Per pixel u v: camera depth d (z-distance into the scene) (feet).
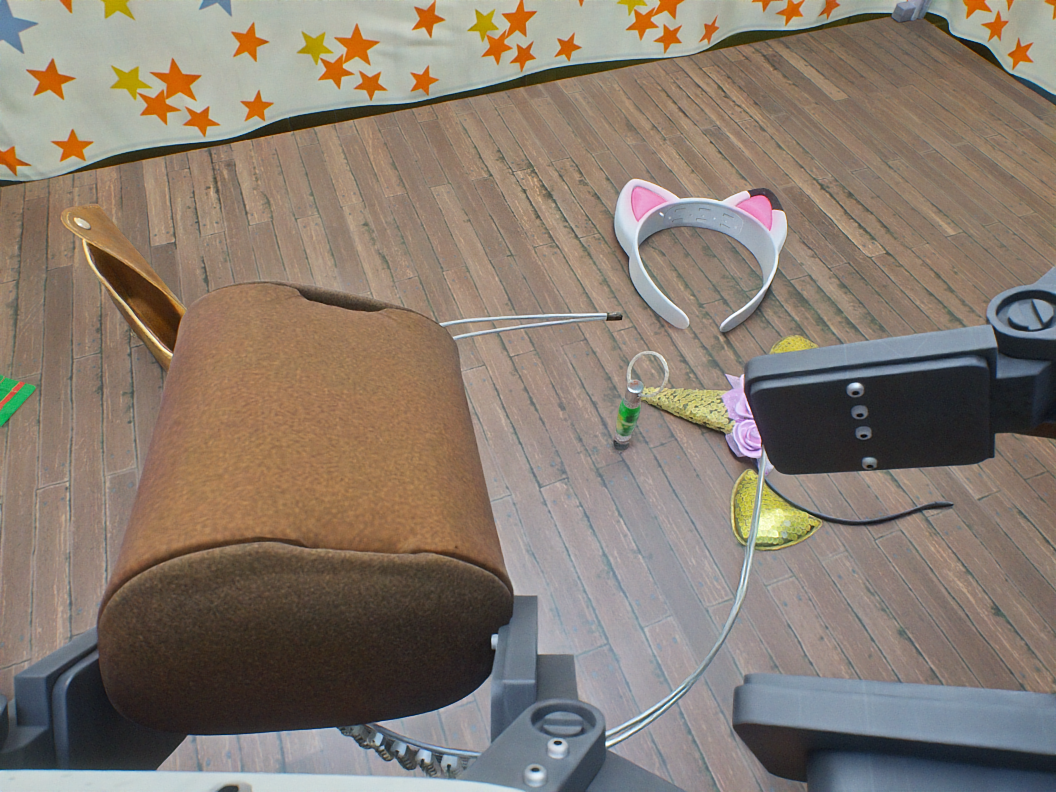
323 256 2.064
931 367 0.372
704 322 1.924
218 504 0.364
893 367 0.382
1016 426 0.401
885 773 0.290
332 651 0.371
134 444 1.662
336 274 2.019
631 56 2.771
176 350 0.496
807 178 2.324
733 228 2.109
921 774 0.284
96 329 1.880
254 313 0.507
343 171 2.314
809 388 0.404
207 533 0.345
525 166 2.343
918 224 2.188
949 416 0.397
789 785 1.248
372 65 2.440
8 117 2.098
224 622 0.348
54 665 0.362
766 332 1.905
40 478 1.603
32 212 2.167
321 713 0.404
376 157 2.363
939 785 0.280
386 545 0.380
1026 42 2.663
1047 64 2.646
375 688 0.399
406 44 2.401
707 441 1.688
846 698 0.290
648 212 2.034
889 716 0.279
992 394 0.385
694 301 1.972
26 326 1.883
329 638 0.367
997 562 1.510
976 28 2.871
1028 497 1.607
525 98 2.596
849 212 2.219
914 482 1.627
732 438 1.662
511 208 2.209
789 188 2.290
